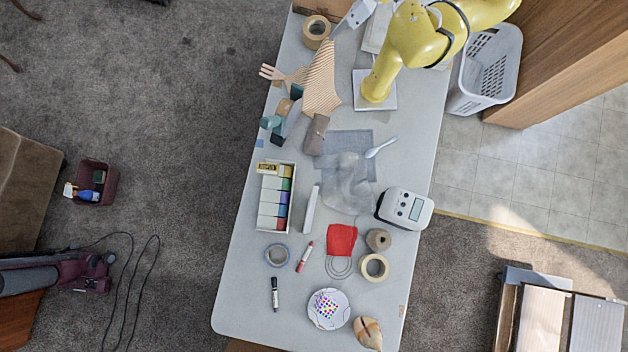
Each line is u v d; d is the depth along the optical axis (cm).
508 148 166.1
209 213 161.3
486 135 166.8
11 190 132.1
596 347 114.0
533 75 133.6
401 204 75.9
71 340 153.9
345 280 85.1
